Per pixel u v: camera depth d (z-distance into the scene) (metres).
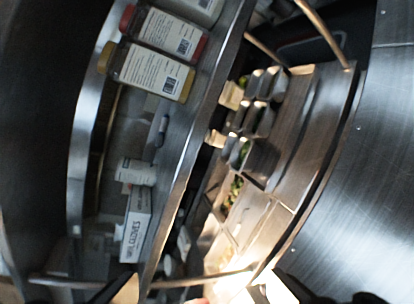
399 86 0.112
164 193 0.292
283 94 0.620
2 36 0.099
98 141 2.596
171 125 0.410
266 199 0.595
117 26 1.275
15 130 0.175
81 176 1.591
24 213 0.222
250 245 0.595
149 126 2.908
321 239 0.159
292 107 0.587
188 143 0.250
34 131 0.230
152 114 2.860
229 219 0.759
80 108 1.392
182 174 0.263
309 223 0.181
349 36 1.061
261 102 0.625
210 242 0.999
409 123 0.102
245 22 0.219
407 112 0.104
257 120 0.665
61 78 0.274
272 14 1.993
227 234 0.736
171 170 0.286
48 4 0.142
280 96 0.615
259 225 0.591
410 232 0.081
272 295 0.068
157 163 0.458
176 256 1.223
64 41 0.229
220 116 2.328
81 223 1.729
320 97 0.492
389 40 0.120
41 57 0.185
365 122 0.147
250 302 0.407
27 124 0.204
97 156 2.527
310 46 0.757
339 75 0.432
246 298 0.427
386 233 0.100
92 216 2.789
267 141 0.672
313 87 0.493
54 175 0.355
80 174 1.580
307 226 0.182
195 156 0.262
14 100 0.157
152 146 0.550
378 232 0.107
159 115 0.526
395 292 0.070
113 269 0.448
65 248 0.390
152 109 0.516
